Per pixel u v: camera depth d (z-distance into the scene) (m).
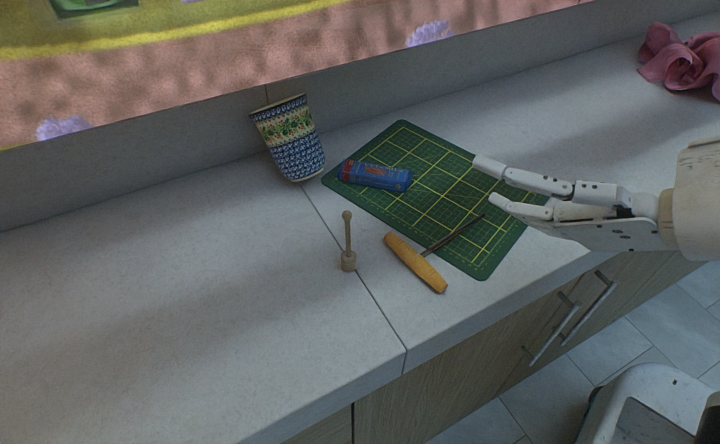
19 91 0.499
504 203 0.468
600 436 0.970
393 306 0.547
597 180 0.714
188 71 0.579
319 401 0.479
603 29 0.971
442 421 1.075
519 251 0.612
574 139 0.782
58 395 0.463
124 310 0.530
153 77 0.562
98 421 0.447
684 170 0.346
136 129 0.594
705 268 1.752
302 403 0.466
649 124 0.821
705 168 0.335
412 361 0.550
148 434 0.441
